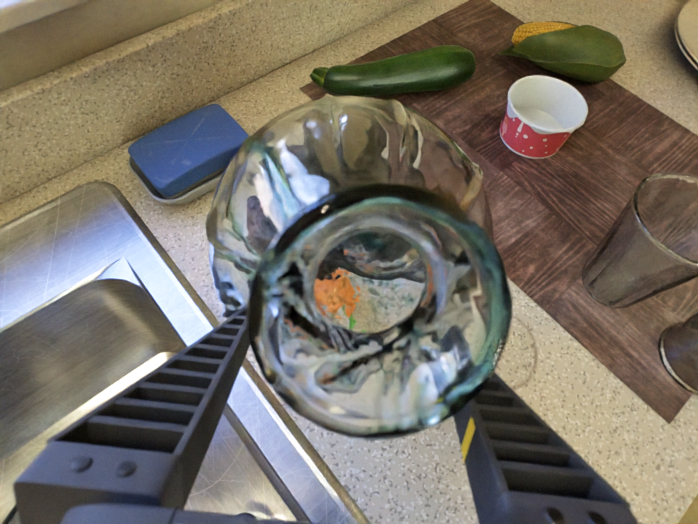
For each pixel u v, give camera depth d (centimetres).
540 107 56.7
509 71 61.7
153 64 47.7
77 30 42.5
